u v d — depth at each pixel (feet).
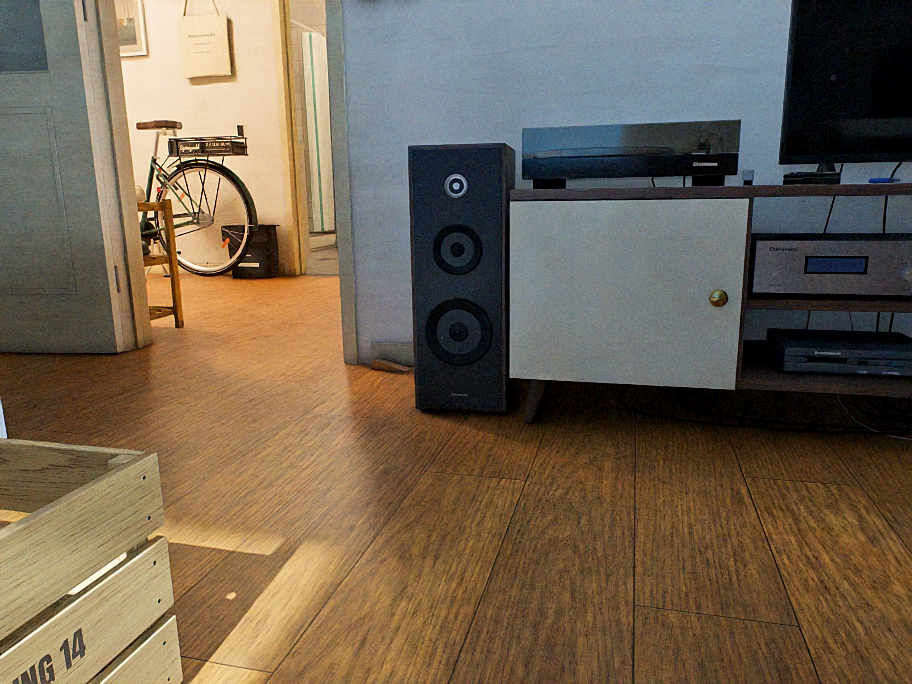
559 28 5.843
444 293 5.117
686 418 5.130
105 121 7.241
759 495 3.822
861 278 4.280
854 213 5.572
